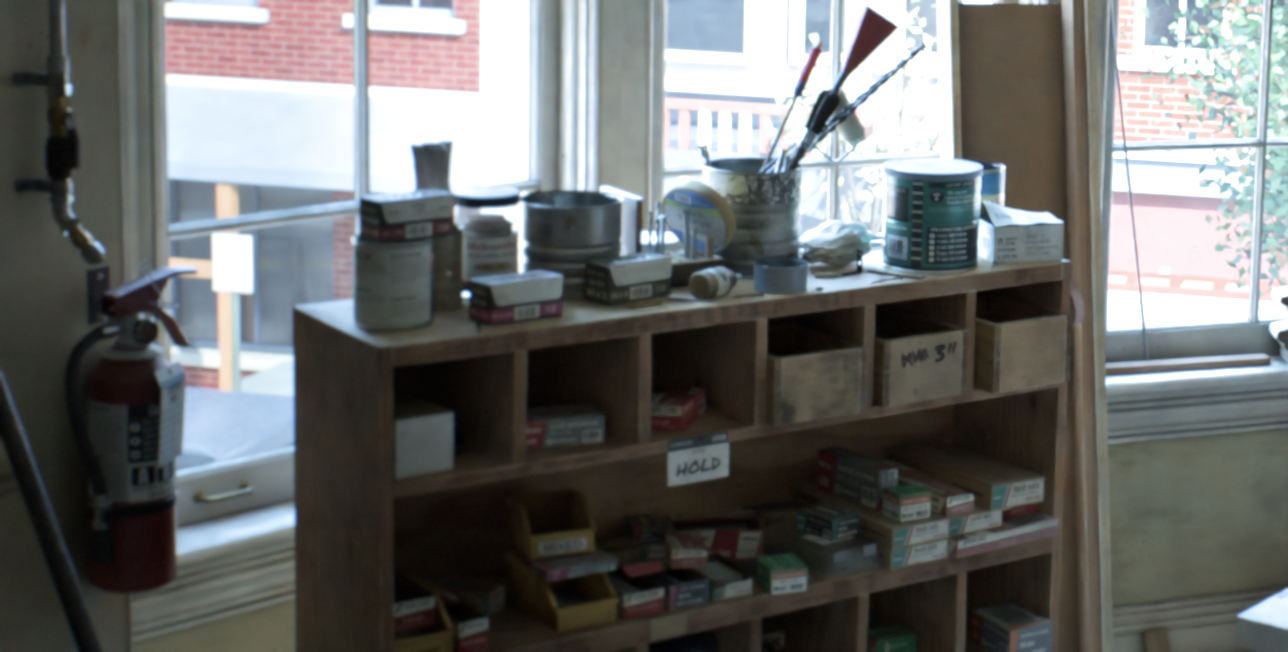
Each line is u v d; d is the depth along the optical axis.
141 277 3.421
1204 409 5.316
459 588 3.645
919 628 4.144
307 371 3.514
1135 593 5.335
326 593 3.512
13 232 3.282
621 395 3.641
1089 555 4.855
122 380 3.363
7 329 3.288
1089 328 4.887
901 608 4.180
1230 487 5.403
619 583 3.737
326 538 3.500
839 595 3.889
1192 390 5.292
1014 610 4.212
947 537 4.007
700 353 3.851
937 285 3.936
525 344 3.463
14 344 3.301
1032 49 4.965
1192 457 5.349
